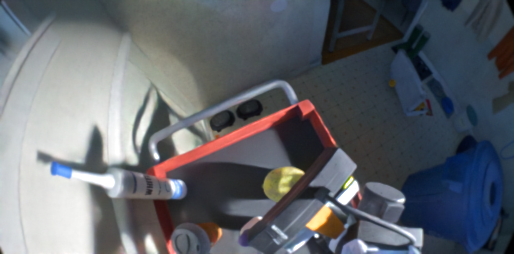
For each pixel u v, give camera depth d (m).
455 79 0.904
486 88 0.511
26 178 0.092
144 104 0.595
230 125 1.355
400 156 1.036
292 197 0.146
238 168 0.397
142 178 0.258
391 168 1.023
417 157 0.994
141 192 0.246
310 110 0.375
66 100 0.233
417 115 1.111
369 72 1.340
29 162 0.108
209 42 0.848
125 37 0.548
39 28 0.114
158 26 0.637
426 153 0.981
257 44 0.989
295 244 0.237
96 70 0.361
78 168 0.225
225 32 0.830
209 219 0.362
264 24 0.869
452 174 0.459
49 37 0.164
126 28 0.559
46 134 0.163
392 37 1.450
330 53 1.473
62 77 0.225
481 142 0.324
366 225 0.136
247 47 0.983
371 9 1.674
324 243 0.200
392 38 1.445
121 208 0.285
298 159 0.383
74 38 0.267
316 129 0.401
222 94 1.300
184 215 0.372
